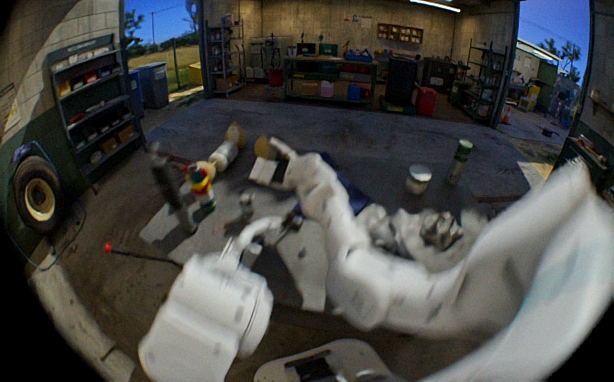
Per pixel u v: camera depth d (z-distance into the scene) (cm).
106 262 73.1
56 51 67.6
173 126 295.6
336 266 30.1
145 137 254.7
